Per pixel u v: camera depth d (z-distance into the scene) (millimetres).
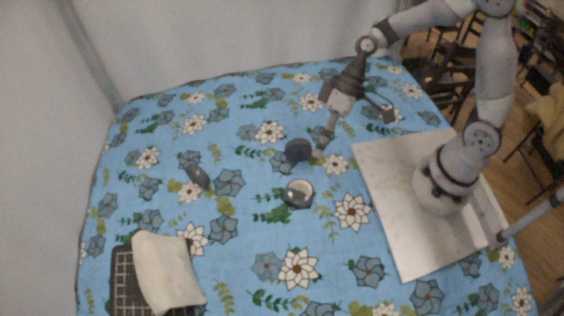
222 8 613
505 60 220
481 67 259
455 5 229
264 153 605
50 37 386
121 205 537
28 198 330
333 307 402
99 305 392
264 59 793
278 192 543
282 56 802
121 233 494
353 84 385
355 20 724
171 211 525
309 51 793
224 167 587
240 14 638
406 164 550
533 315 309
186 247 461
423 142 586
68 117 498
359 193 531
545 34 1338
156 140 654
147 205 535
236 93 745
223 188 554
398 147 579
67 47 475
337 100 402
